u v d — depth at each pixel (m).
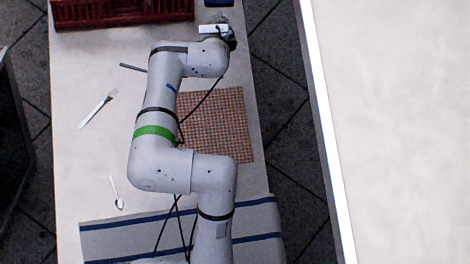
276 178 4.689
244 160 3.724
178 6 3.933
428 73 2.046
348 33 2.073
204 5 4.032
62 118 3.781
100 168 3.692
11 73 4.062
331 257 4.520
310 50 2.038
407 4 2.121
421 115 1.999
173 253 3.549
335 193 1.896
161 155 2.966
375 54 2.055
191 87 3.859
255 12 5.105
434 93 2.026
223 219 3.040
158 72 3.196
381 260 1.848
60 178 3.669
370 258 1.848
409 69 2.046
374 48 2.062
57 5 3.844
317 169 4.716
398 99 2.011
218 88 3.859
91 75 3.870
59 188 3.651
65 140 3.740
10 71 4.045
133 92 3.841
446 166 1.951
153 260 3.230
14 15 5.054
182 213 3.618
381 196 1.908
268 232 3.590
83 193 3.645
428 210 1.904
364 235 1.868
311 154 4.751
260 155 3.737
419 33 2.090
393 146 1.961
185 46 3.264
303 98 4.887
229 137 3.766
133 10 4.001
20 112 4.290
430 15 2.114
